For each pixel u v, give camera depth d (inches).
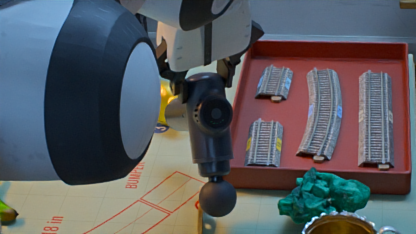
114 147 23.44
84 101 22.84
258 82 62.23
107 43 23.28
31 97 23.07
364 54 63.51
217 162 49.74
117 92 23.11
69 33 23.31
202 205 50.00
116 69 23.17
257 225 51.10
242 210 52.17
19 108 23.13
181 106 51.83
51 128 23.02
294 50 64.02
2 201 52.83
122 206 52.97
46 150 23.48
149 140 24.95
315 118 57.93
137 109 23.70
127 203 53.16
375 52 63.33
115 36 23.54
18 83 23.10
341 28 130.09
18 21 23.76
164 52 47.00
